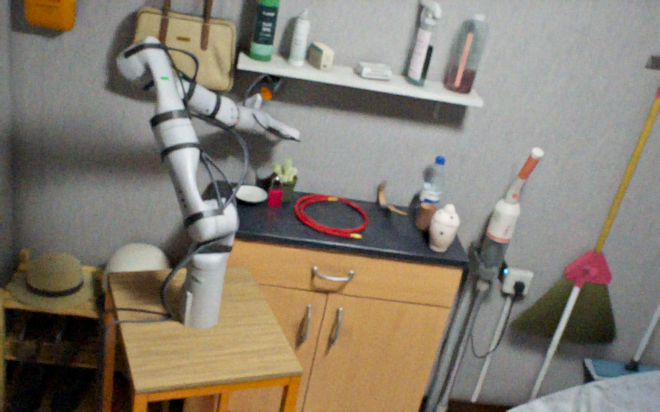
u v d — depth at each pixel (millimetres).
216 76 2099
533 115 2323
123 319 1759
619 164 2419
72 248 2459
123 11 2109
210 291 1735
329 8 2136
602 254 2501
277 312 2222
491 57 2229
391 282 2193
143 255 2276
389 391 2389
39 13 2033
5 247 2355
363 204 2382
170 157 1667
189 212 1648
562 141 2370
